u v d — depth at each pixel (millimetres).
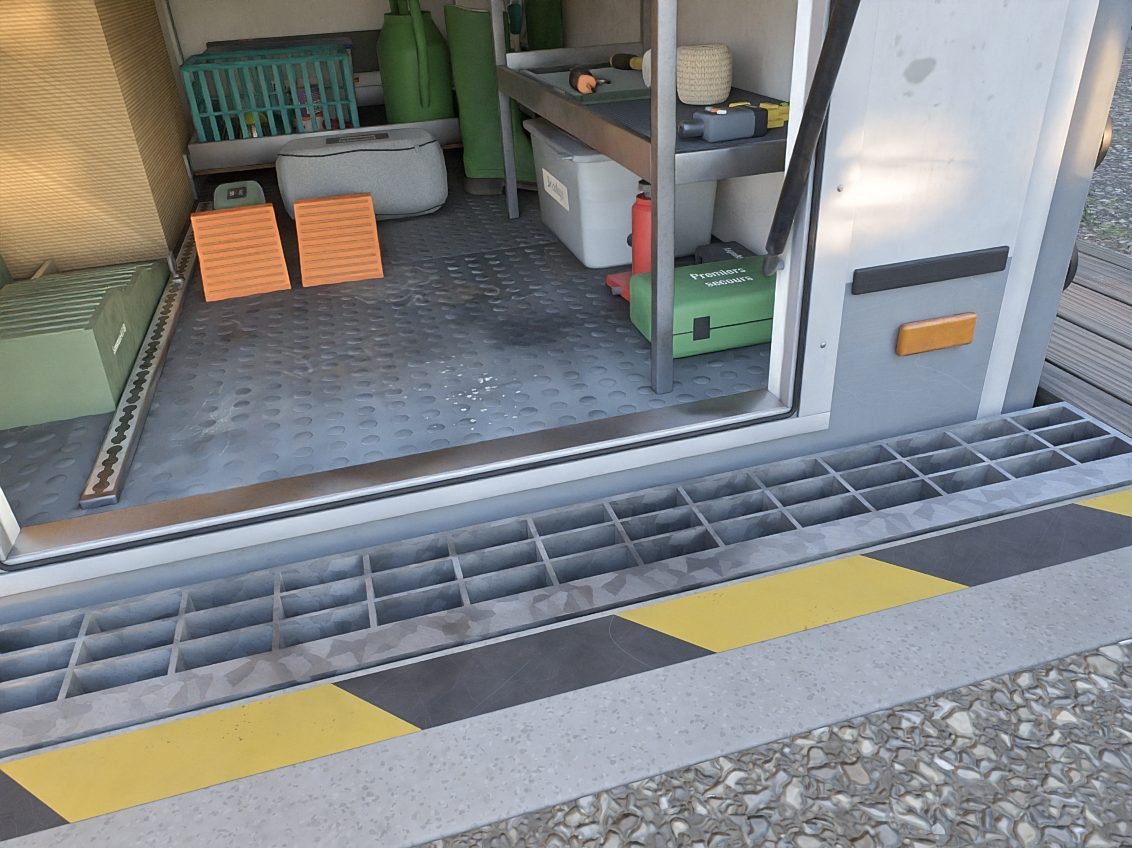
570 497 834
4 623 725
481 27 1659
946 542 724
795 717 570
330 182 1621
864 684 592
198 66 1848
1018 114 773
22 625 690
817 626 643
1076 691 578
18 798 545
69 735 589
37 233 1462
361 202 1435
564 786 532
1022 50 744
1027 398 945
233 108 2146
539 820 512
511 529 784
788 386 849
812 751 546
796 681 598
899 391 891
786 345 837
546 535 761
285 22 2492
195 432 954
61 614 699
